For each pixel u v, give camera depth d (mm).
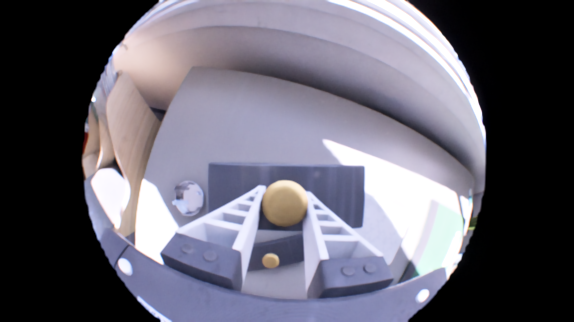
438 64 136
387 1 137
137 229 258
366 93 348
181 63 409
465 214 263
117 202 359
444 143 355
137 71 462
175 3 152
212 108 306
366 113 307
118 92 205
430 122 318
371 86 318
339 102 310
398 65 213
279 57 328
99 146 535
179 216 269
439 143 372
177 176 282
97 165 425
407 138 300
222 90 313
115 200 359
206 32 272
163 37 272
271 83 316
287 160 289
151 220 264
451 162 293
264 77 318
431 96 241
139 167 363
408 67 203
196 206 271
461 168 290
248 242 61
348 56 264
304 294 246
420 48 137
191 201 272
